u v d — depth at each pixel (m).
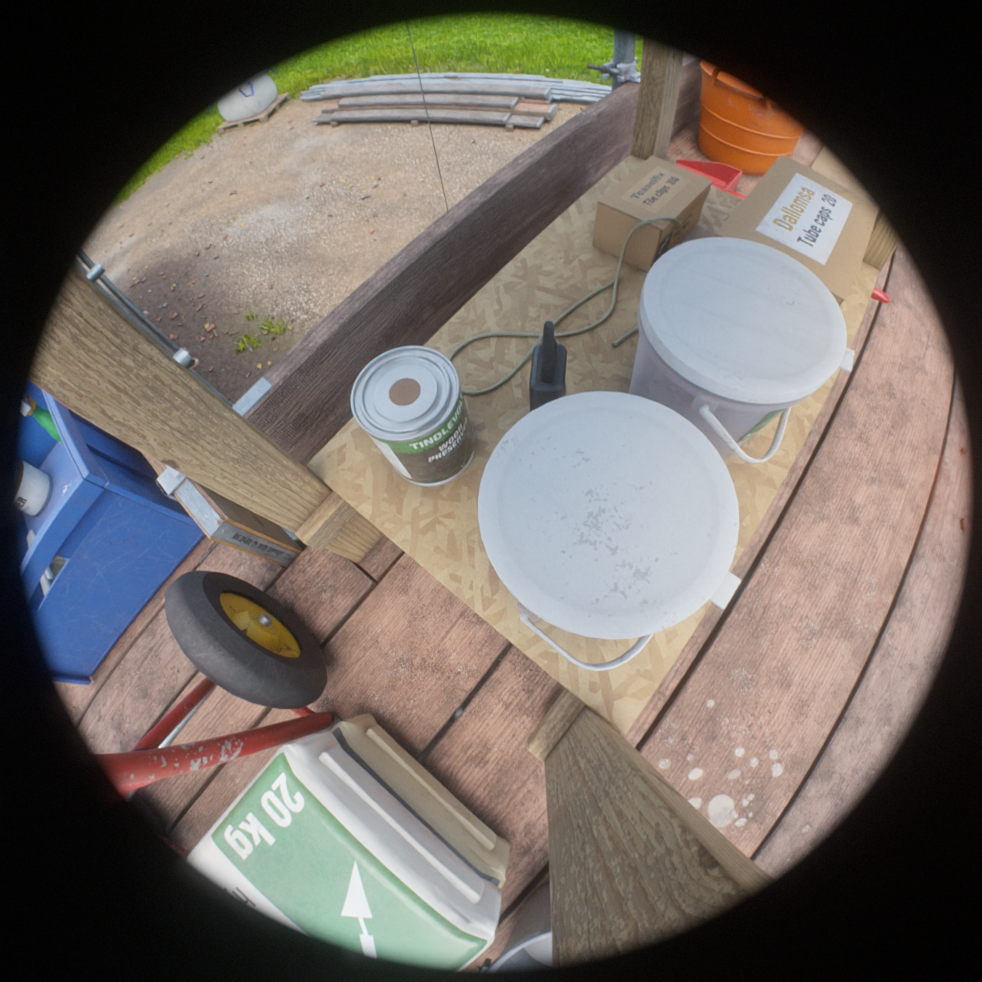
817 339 0.316
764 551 0.639
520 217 0.762
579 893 0.141
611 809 0.177
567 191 0.827
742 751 0.537
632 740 0.561
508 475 0.300
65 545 0.508
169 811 0.570
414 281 0.652
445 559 0.455
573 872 0.160
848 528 0.628
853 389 0.715
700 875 0.093
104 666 0.670
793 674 0.564
